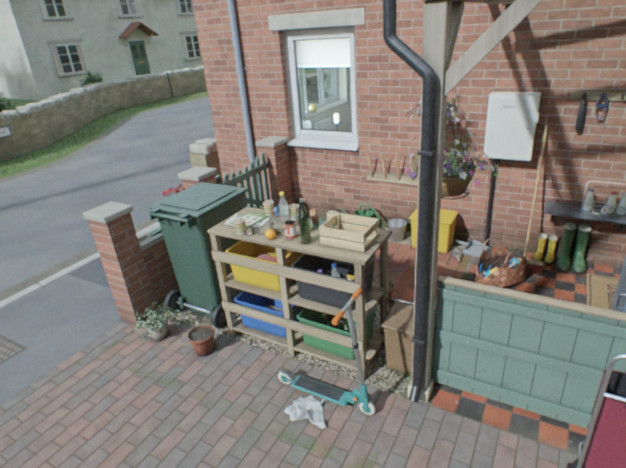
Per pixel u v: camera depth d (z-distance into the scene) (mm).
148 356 3257
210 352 3231
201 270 3395
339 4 4213
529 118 3687
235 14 4760
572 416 2392
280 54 4738
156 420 2709
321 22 4366
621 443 1937
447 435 2486
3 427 2725
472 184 4324
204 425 2653
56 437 2637
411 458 2370
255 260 2913
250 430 2600
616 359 1714
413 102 4266
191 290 3585
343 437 2517
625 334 2070
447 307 2505
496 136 3871
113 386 2996
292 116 5118
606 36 3344
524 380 2462
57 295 4122
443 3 1761
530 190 4084
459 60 1844
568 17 3408
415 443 2452
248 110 5248
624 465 1977
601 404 1936
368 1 4074
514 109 3711
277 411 2718
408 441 2467
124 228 3348
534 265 3936
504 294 2282
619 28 3286
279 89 4923
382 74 4297
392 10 1827
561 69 3573
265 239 2852
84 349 3374
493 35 1745
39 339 3524
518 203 4186
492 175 4147
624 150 3596
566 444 2386
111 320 3704
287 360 3130
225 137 5596
